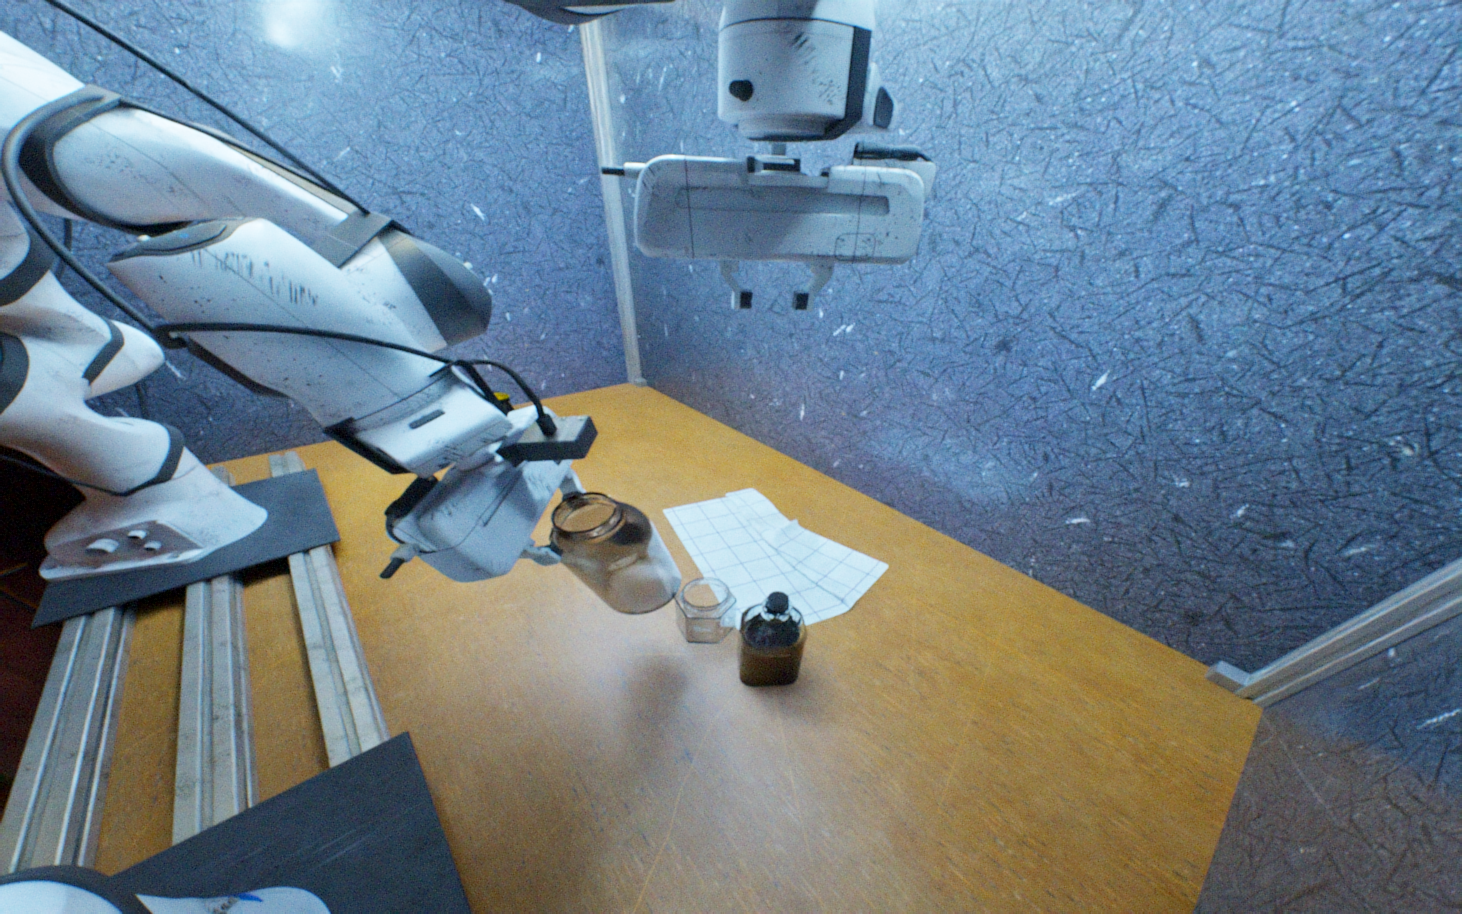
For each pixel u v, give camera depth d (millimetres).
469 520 316
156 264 223
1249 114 412
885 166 328
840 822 462
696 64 802
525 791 474
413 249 344
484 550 318
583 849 435
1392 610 465
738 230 335
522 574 737
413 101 848
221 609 612
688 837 446
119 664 563
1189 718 573
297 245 258
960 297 659
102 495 614
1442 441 415
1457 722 346
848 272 770
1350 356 431
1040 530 729
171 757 488
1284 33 381
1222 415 514
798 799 478
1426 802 318
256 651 600
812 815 467
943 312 686
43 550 1307
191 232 230
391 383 285
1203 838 464
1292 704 543
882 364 802
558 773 490
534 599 694
